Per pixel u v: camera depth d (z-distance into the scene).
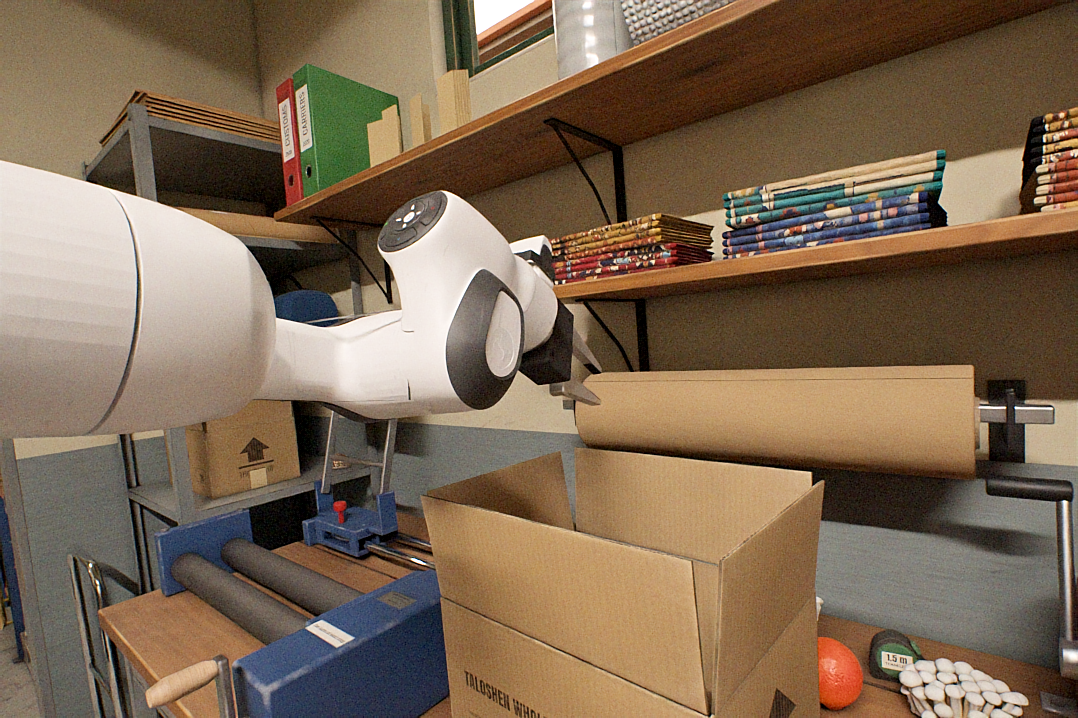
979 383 0.792
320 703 0.652
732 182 0.988
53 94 1.602
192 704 0.834
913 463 0.701
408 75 1.522
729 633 0.427
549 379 0.602
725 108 0.955
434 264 0.412
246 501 1.487
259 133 1.571
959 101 0.772
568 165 1.212
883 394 0.714
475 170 1.201
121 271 0.200
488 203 1.378
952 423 0.658
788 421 0.781
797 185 0.705
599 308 1.200
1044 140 0.552
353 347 0.451
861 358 0.886
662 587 0.424
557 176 1.234
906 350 0.845
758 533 0.455
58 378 0.191
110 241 0.200
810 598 0.593
